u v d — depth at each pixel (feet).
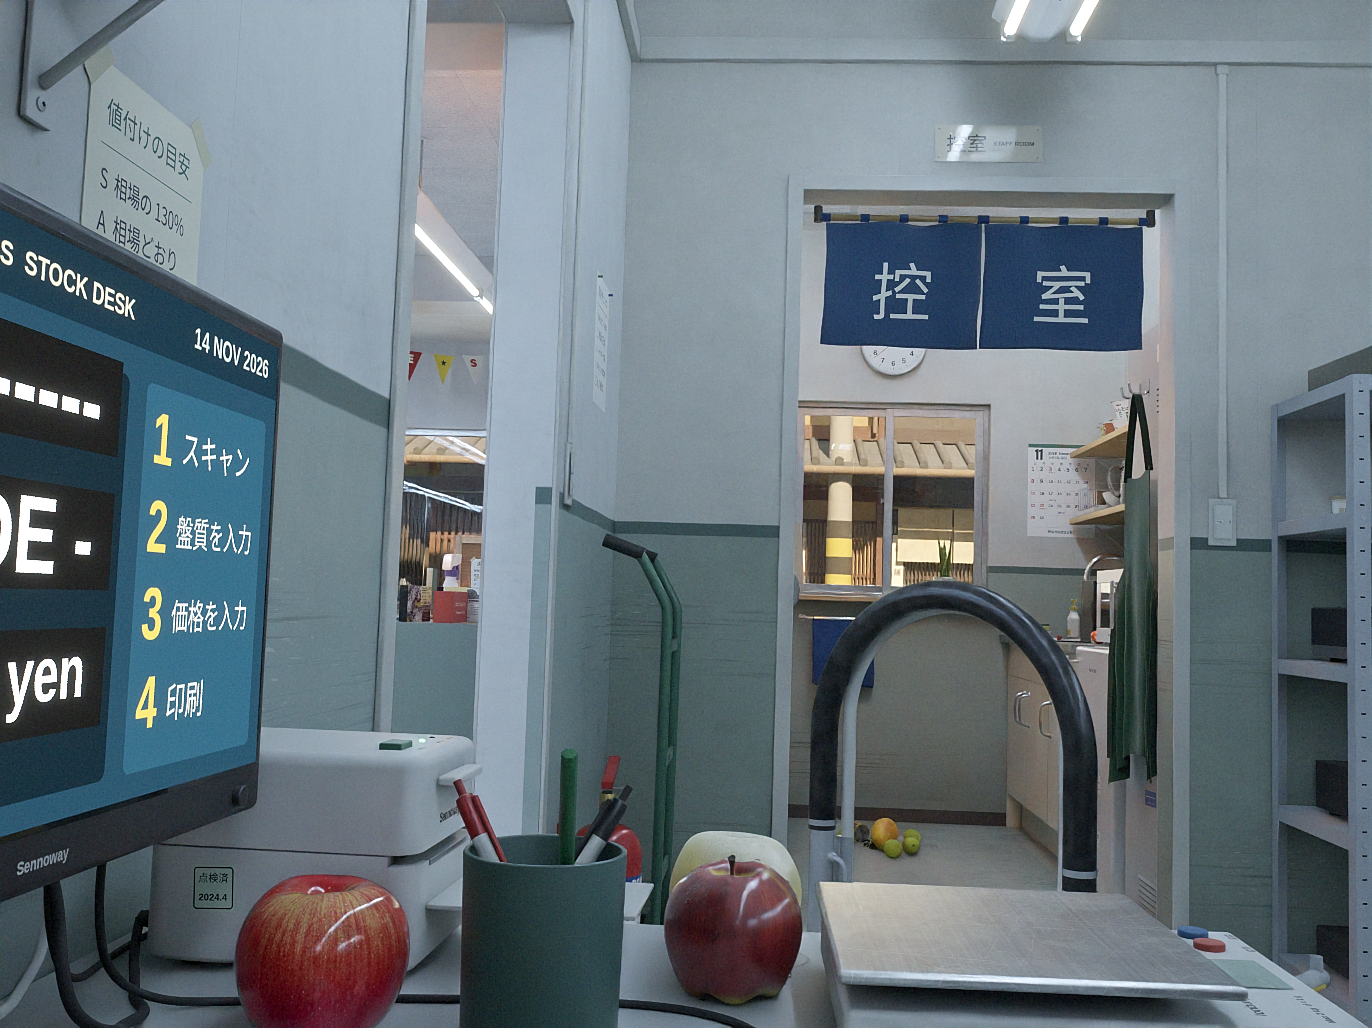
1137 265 10.906
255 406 2.154
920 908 2.325
